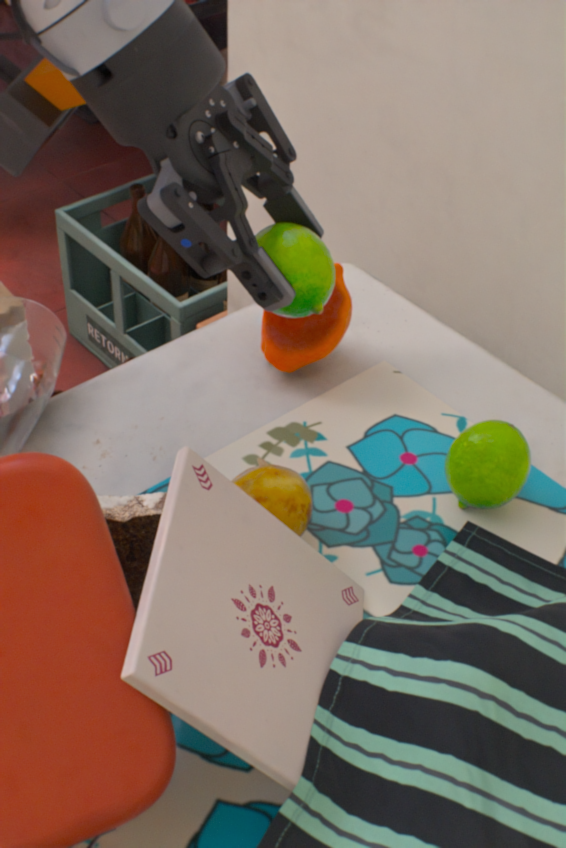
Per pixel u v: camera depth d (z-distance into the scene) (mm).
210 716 527
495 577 698
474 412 818
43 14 560
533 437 800
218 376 838
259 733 547
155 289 1901
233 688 548
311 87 1025
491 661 583
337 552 710
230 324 887
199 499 599
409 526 729
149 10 565
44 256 2471
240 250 612
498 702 581
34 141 622
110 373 838
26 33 574
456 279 984
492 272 946
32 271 2426
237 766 595
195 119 612
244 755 538
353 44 958
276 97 1070
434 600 682
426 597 684
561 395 944
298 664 596
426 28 887
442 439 793
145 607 531
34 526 526
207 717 525
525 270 915
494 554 712
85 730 509
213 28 2382
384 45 931
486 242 936
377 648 614
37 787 497
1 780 493
